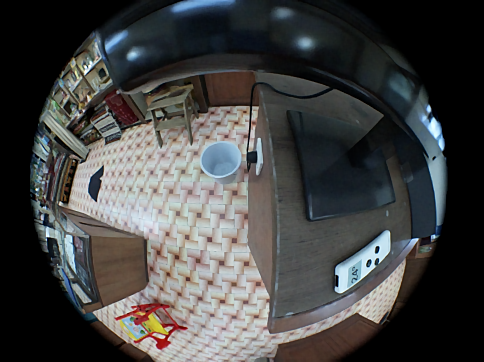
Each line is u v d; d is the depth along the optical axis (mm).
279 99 213
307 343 366
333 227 132
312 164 148
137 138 1366
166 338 334
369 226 126
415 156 100
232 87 1165
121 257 551
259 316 685
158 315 619
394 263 82
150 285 765
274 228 146
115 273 430
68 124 711
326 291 99
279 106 205
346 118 206
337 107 218
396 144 69
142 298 681
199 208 1052
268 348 461
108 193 1095
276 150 171
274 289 112
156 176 1160
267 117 194
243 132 1317
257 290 798
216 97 1296
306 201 137
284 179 156
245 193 1093
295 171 160
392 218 122
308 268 116
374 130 90
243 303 750
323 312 84
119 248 561
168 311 665
